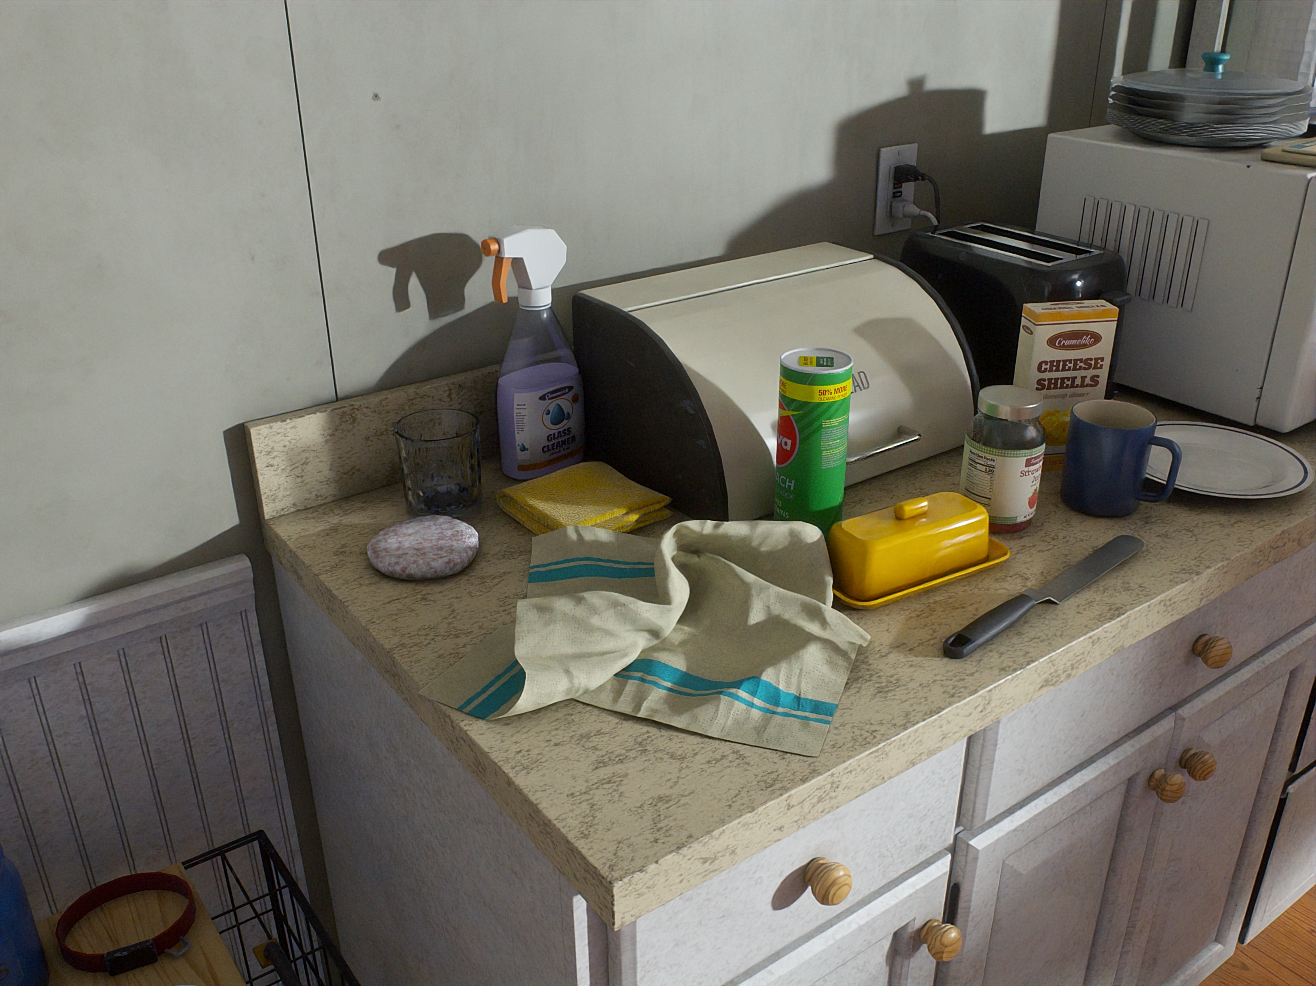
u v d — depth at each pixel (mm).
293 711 1308
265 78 1053
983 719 928
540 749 851
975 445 1123
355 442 1210
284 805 1338
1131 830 1280
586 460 1309
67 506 1083
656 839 766
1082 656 990
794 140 1445
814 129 1458
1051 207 1492
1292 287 1271
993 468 1116
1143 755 1225
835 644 924
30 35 934
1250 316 1318
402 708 991
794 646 931
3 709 1107
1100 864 1264
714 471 1122
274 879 1366
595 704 898
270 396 1163
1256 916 1666
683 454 1158
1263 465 1270
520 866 862
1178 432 1333
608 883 733
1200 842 1425
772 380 1176
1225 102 1338
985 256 1354
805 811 826
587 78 1246
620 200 1326
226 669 1233
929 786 985
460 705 898
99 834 1213
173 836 1266
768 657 938
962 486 1156
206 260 1079
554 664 903
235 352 1126
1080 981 1362
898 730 868
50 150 972
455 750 898
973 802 1056
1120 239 1424
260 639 1245
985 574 1075
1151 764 1246
